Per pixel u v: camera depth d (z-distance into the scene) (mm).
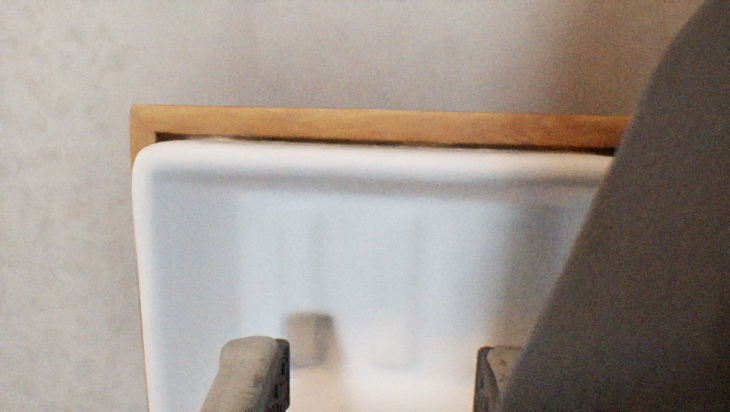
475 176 179
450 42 222
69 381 281
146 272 205
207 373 222
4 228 274
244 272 227
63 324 276
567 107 218
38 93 260
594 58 213
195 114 208
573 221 195
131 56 248
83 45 252
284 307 225
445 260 213
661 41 207
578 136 183
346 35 230
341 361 226
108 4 247
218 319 223
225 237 220
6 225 274
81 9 250
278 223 221
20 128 264
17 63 260
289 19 233
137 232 204
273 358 168
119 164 257
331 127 199
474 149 192
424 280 215
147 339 210
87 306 272
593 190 175
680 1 204
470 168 178
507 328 210
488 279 208
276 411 160
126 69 250
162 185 202
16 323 282
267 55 237
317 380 227
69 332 277
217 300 221
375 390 222
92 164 260
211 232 216
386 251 213
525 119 186
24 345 283
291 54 235
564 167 173
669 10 205
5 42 259
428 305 216
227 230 221
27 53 258
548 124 185
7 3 256
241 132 205
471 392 217
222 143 195
